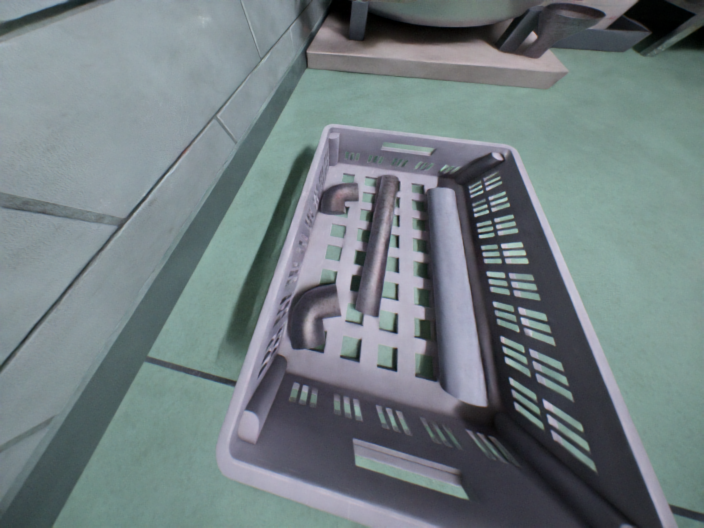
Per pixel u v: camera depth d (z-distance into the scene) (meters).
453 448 0.207
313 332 0.280
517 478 0.187
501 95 0.672
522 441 0.219
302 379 0.273
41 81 0.157
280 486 0.149
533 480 0.189
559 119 0.600
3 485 0.181
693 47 0.856
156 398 0.277
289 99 0.670
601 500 0.162
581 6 0.590
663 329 0.315
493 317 0.306
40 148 0.163
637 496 0.150
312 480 0.151
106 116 0.202
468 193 0.429
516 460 0.208
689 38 0.907
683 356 0.296
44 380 0.195
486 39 0.761
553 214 0.427
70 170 0.184
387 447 0.193
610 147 0.534
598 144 0.541
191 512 0.226
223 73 0.352
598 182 0.471
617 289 0.346
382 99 0.665
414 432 0.218
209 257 0.383
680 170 0.489
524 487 0.180
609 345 0.304
